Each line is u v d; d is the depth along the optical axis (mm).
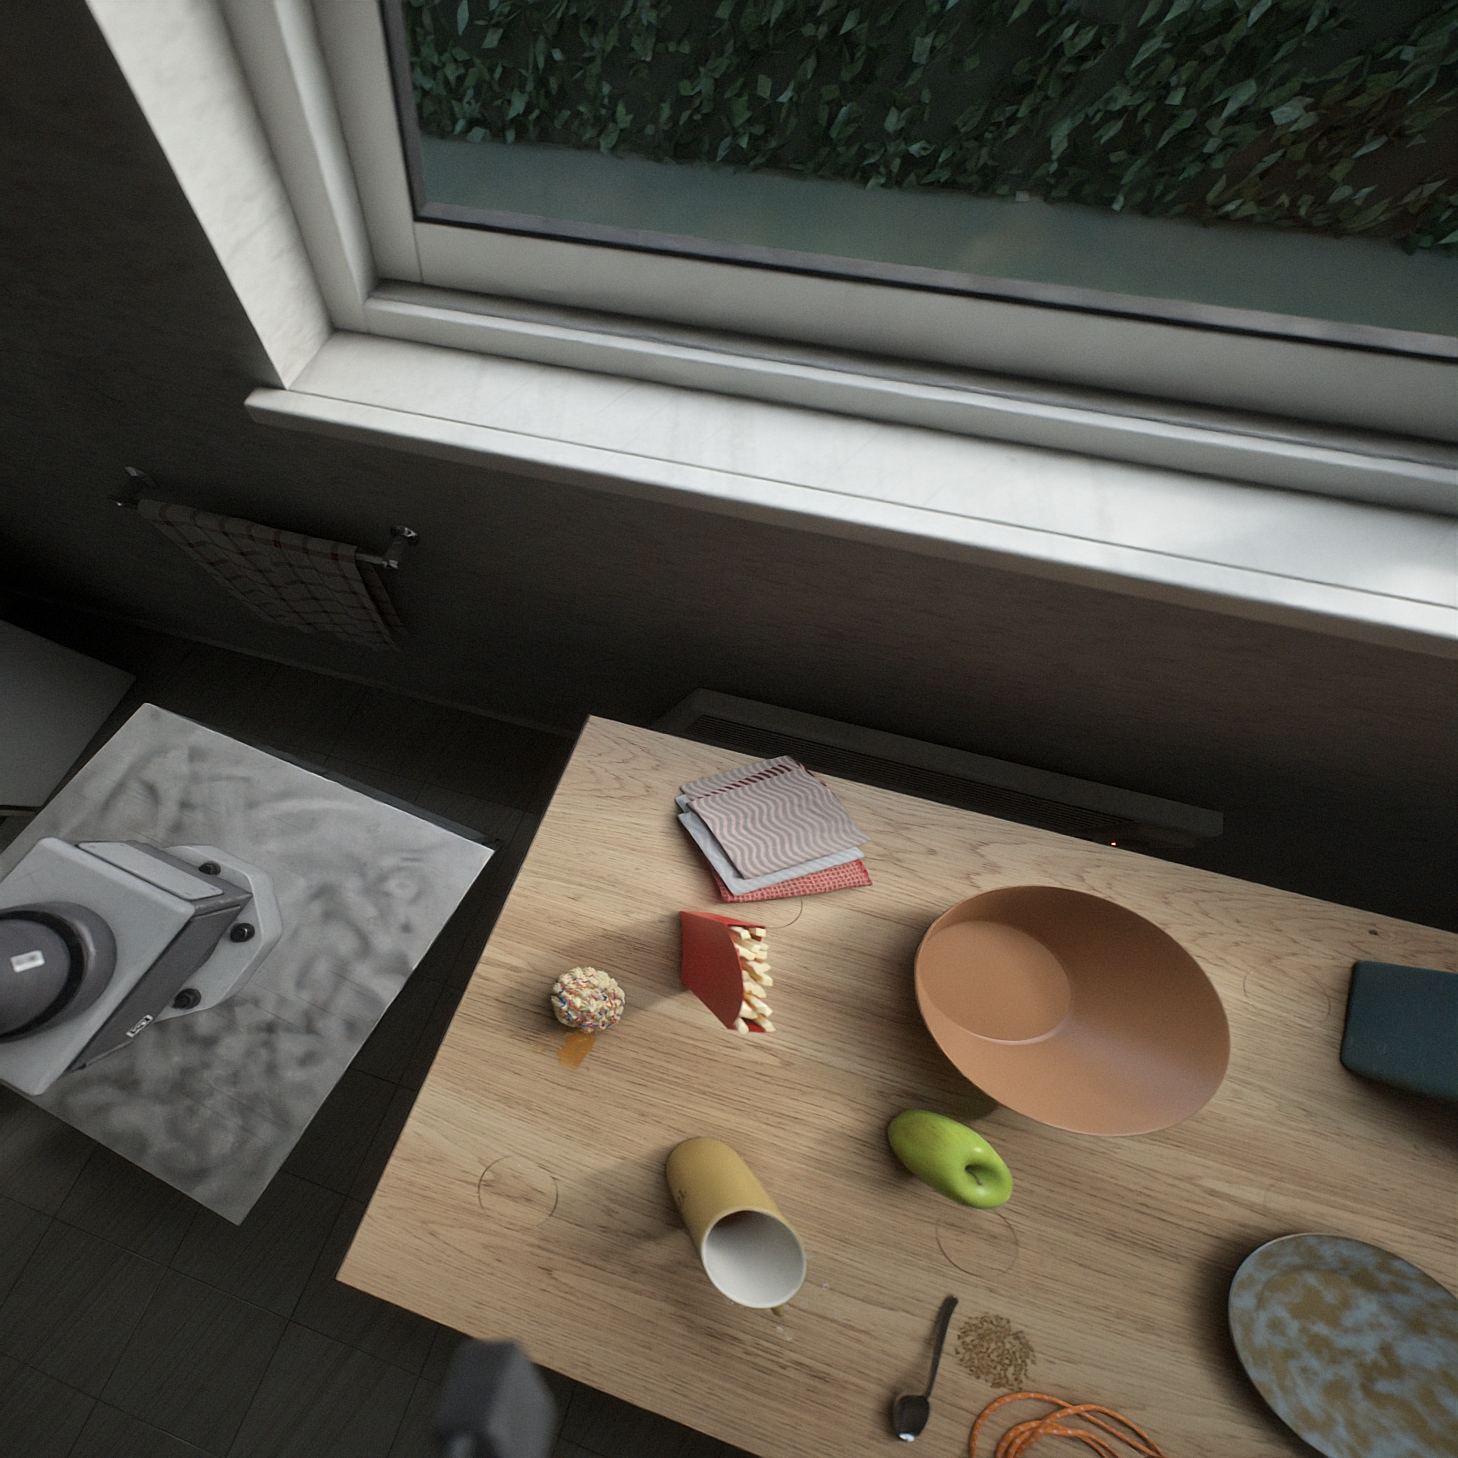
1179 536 338
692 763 586
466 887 565
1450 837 590
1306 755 511
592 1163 473
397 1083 1132
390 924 556
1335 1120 461
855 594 464
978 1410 412
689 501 376
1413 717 418
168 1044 528
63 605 1534
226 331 373
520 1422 133
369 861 578
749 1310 436
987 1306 431
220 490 604
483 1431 128
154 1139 503
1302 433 331
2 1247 1067
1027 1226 446
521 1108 488
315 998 536
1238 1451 399
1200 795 664
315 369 417
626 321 387
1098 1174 455
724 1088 487
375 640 830
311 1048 522
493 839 1059
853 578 444
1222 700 465
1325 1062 474
